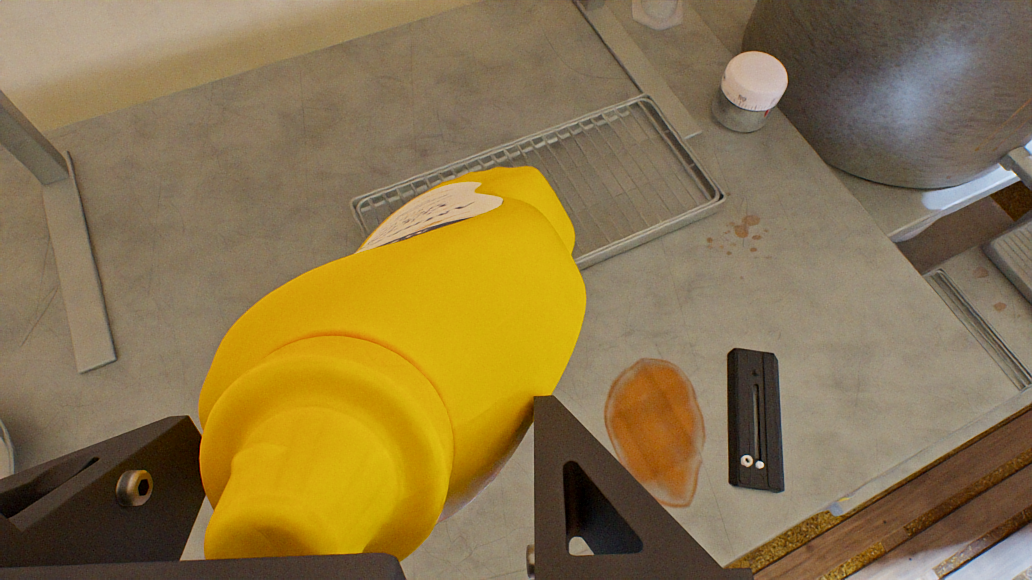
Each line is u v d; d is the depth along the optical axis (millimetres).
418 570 481
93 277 571
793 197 651
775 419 538
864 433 543
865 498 946
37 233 595
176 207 614
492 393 122
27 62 701
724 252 618
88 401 527
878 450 537
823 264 617
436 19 744
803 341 579
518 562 486
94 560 103
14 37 674
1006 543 1297
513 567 484
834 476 526
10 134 555
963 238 1459
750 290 601
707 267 610
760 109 653
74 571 77
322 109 676
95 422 519
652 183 625
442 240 126
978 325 1080
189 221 608
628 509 105
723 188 652
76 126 652
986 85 635
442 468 103
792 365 568
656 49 737
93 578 76
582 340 570
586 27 749
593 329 576
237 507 83
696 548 99
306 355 100
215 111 669
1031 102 654
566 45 734
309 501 84
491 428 122
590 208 631
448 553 487
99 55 730
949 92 652
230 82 687
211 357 548
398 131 667
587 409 542
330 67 703
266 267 589
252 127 661
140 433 123
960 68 627
